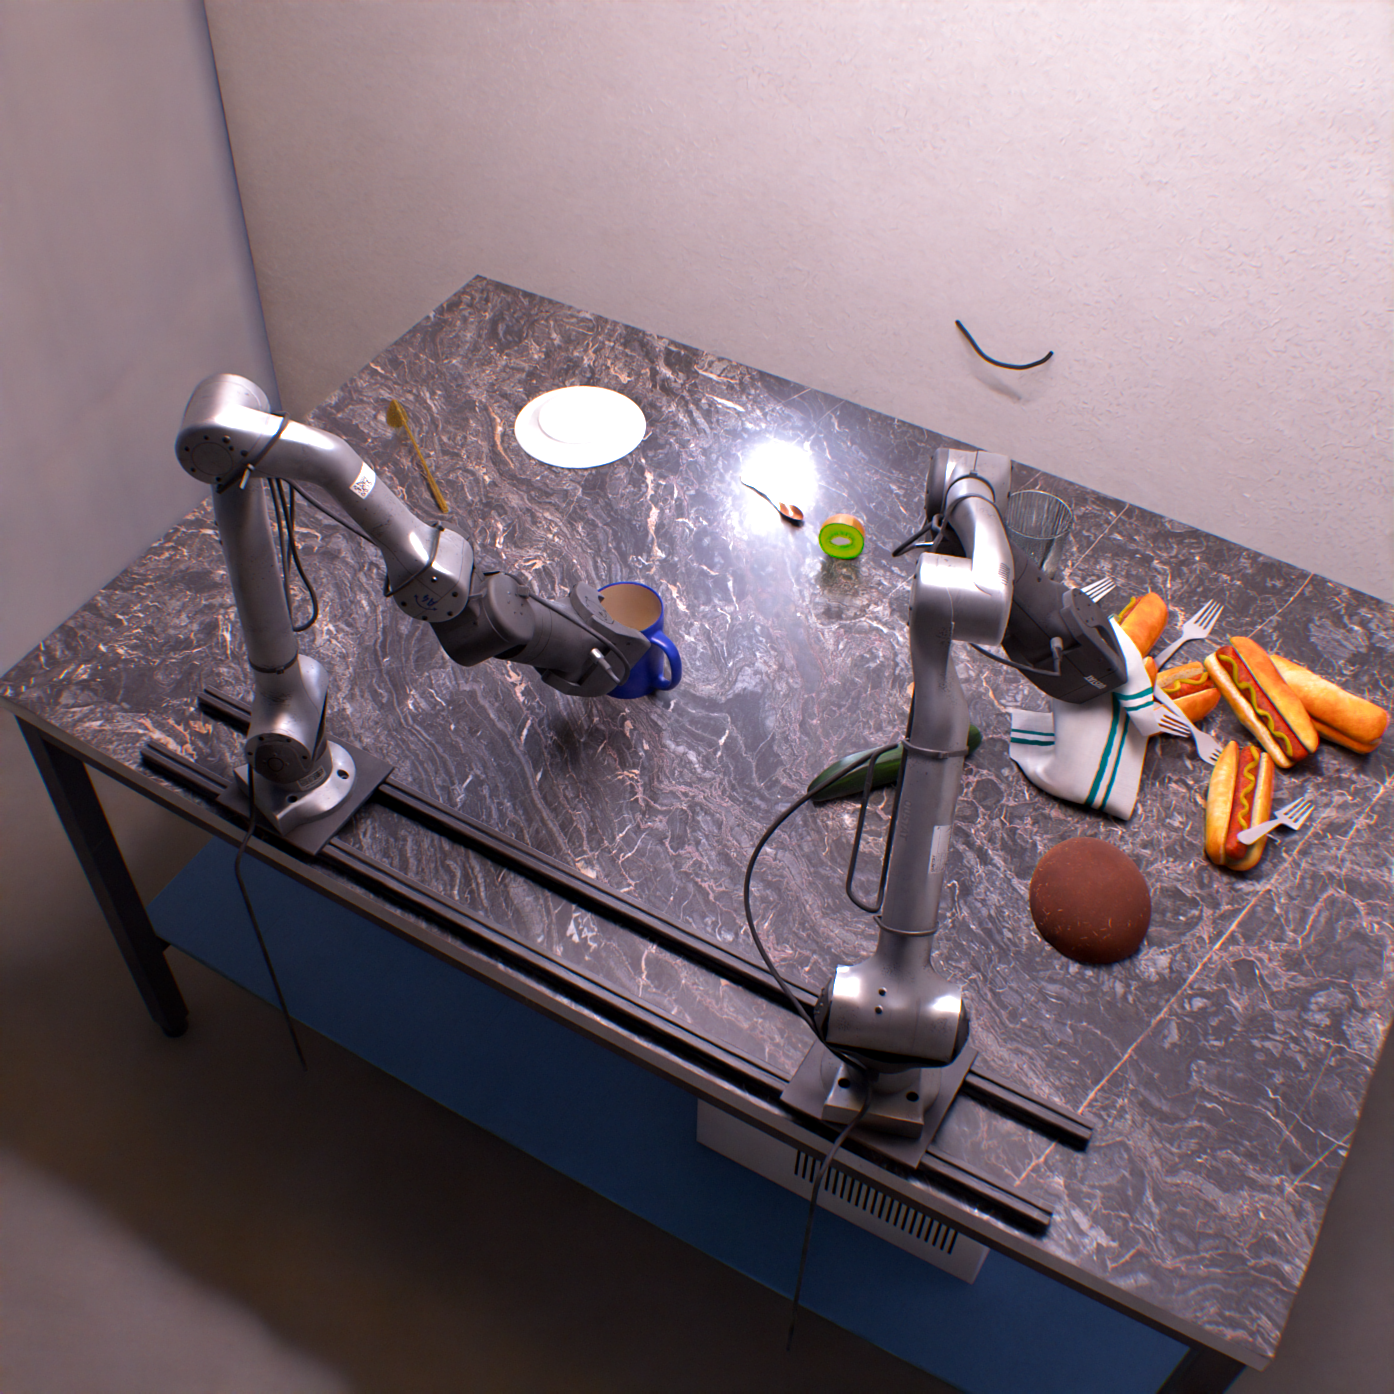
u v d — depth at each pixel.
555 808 1.636
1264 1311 1.271
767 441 2.036
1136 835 1.610
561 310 2.237
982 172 2.030
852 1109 1.346
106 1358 1.972
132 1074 2.257
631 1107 1.966
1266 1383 1.945
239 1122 2.208
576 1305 2.033
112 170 2.512
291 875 1.652
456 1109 1.965
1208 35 1.750
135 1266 2.059
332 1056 2.281
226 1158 2.170
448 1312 2.025
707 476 1.989
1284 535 2.155
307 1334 2.002
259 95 2.605
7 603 2.689
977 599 1.212
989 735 1.701
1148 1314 1.295
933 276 2.179
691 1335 2.006
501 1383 1.962
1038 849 1.599
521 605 1.437
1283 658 1.695
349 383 2.125
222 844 2.240
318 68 2.497
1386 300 1.850
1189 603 1.838
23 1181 2.139
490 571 1.453
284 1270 2.061
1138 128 1.875
